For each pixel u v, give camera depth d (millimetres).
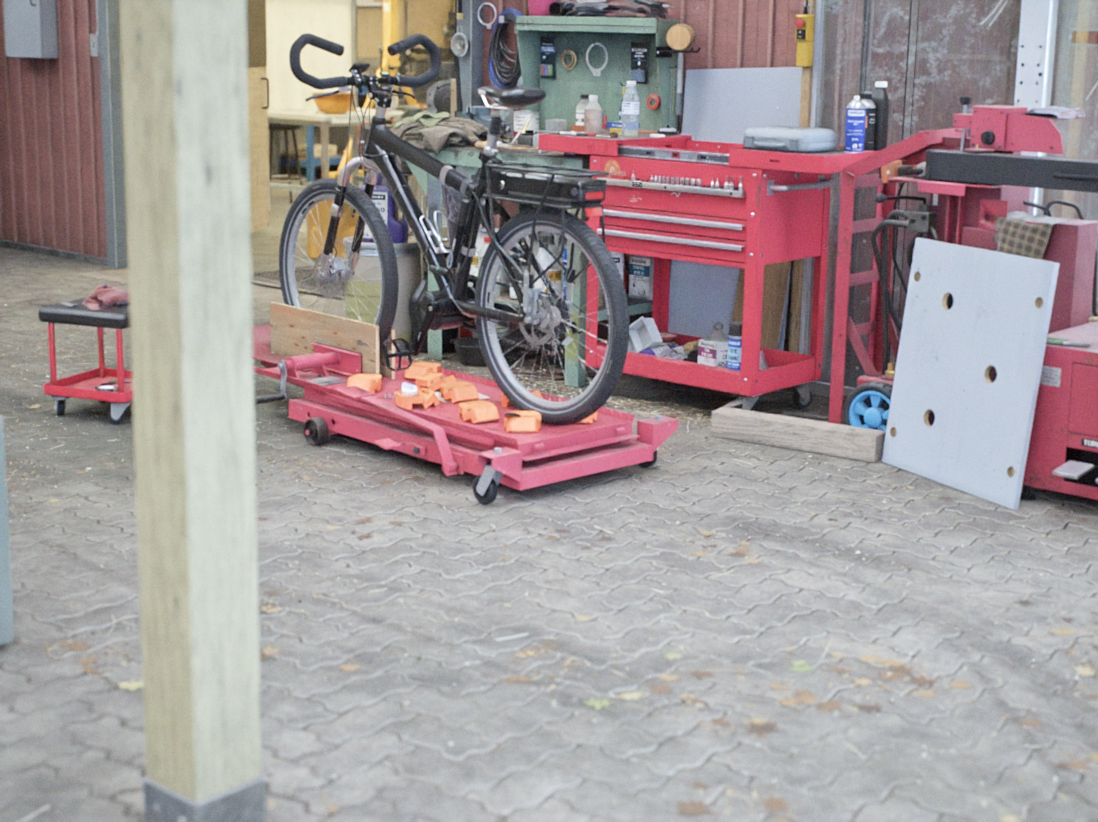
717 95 6823
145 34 2692
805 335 6692
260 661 3858
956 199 5608
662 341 6770
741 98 6745
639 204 6337
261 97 10999
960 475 5365
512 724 3544
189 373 2767
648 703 3664
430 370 5990
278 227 11578
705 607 4264
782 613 4231
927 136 5618
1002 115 5482
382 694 3688
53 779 3257
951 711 3654
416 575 4472
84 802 3166
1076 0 5828
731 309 6857
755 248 6022
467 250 5541
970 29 6087
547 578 4464
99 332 6323
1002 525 5002
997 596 4384
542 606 4257
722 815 3155
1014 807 3212
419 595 4317
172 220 2718
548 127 7170
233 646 2925
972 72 6107
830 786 3281
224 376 2820
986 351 5279
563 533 4854
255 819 3018
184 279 2731
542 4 7178
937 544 4811
